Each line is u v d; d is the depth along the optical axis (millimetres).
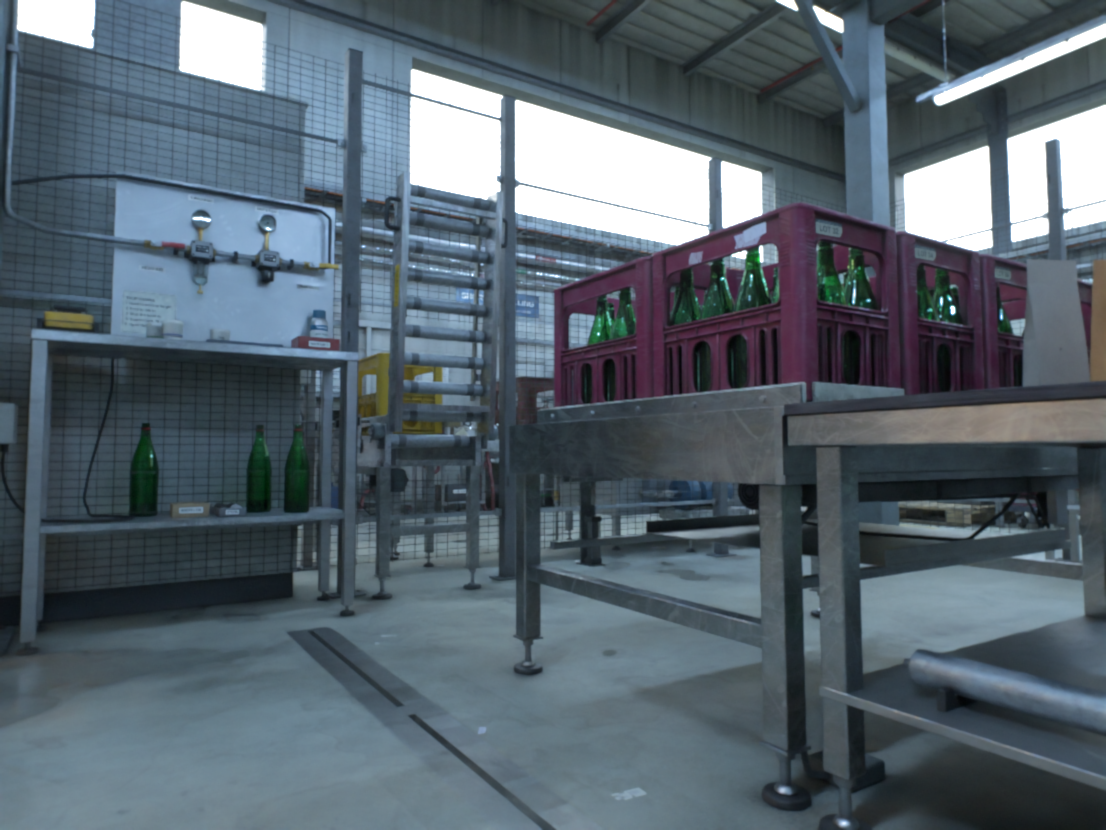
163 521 2239
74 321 2139
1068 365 1309
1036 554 4019
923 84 9836
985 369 1564
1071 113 8561
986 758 1336
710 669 1889
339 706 1617
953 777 1258
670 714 1564
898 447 1316
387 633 2274
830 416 1078
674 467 1363
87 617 2492
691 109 9354
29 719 1541
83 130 2544
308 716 1555
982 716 961
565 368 1869
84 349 2287
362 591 2928
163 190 2588
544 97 8155
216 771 1286
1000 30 8523
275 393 2842
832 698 1069
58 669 1899
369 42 7067
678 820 1112
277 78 6579
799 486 1197
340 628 2340
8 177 2187
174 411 2605
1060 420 820
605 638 2208
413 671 1876
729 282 1695
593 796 1190
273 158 2884
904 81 9678
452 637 2223
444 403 7291
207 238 2657
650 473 1421
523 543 1873
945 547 1532
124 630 2318
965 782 1239
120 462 2551
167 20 2869
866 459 1264
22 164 2444
